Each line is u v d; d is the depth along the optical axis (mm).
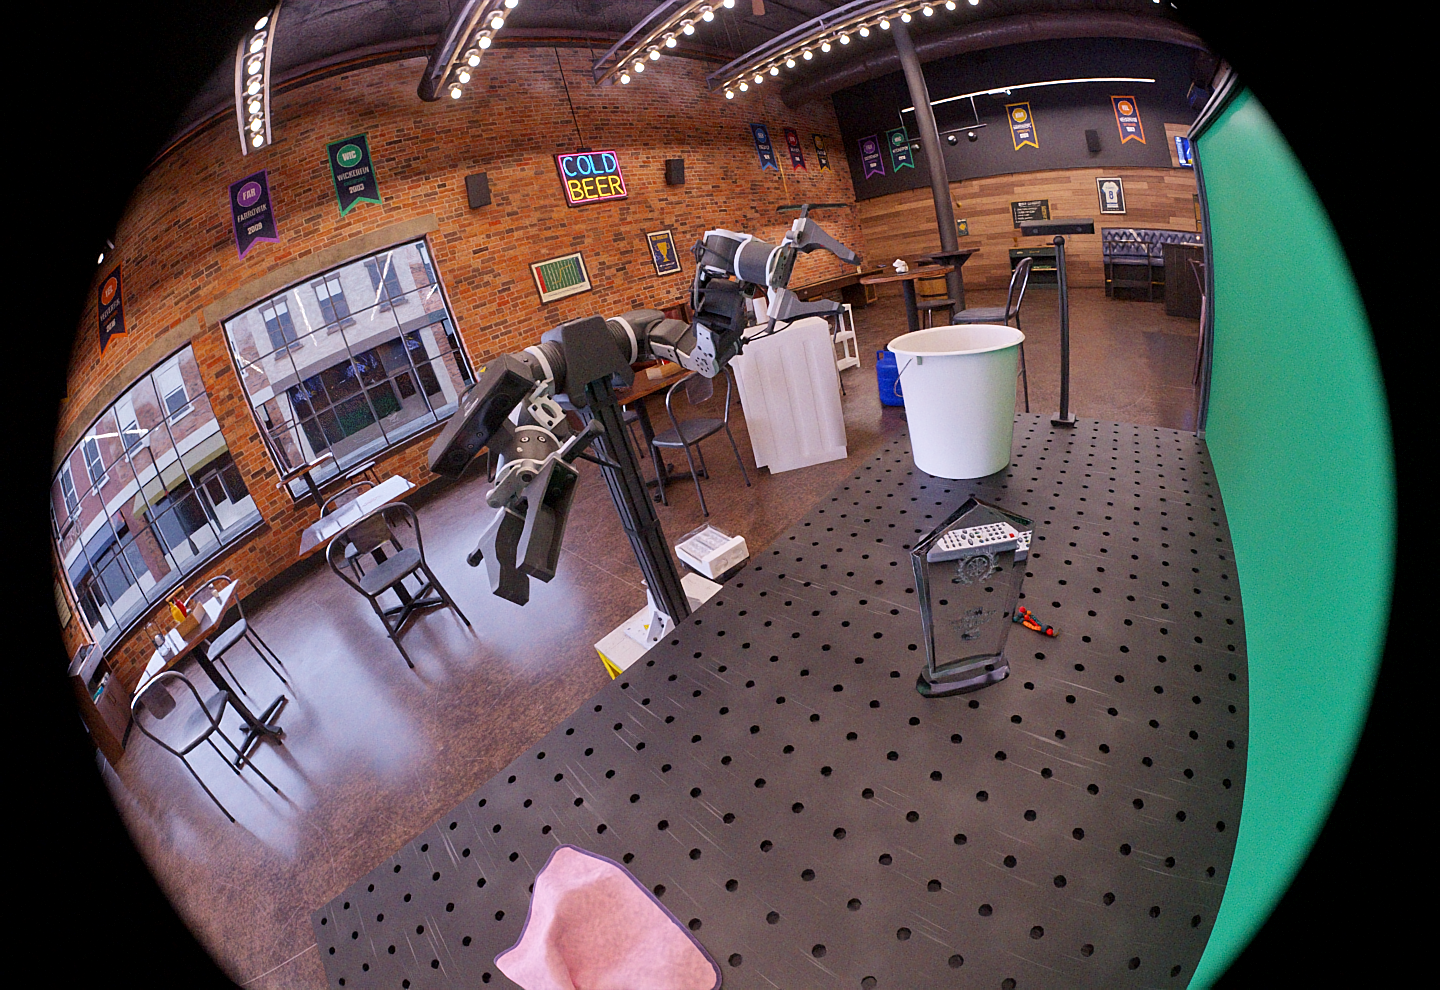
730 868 373
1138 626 449
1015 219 7927
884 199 9720
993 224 8334
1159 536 557
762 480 2975
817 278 9616
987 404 774
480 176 4356
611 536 2827
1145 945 174
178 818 1106
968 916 273
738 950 301
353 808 1315
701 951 301
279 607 3398
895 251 10305
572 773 508
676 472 3491
